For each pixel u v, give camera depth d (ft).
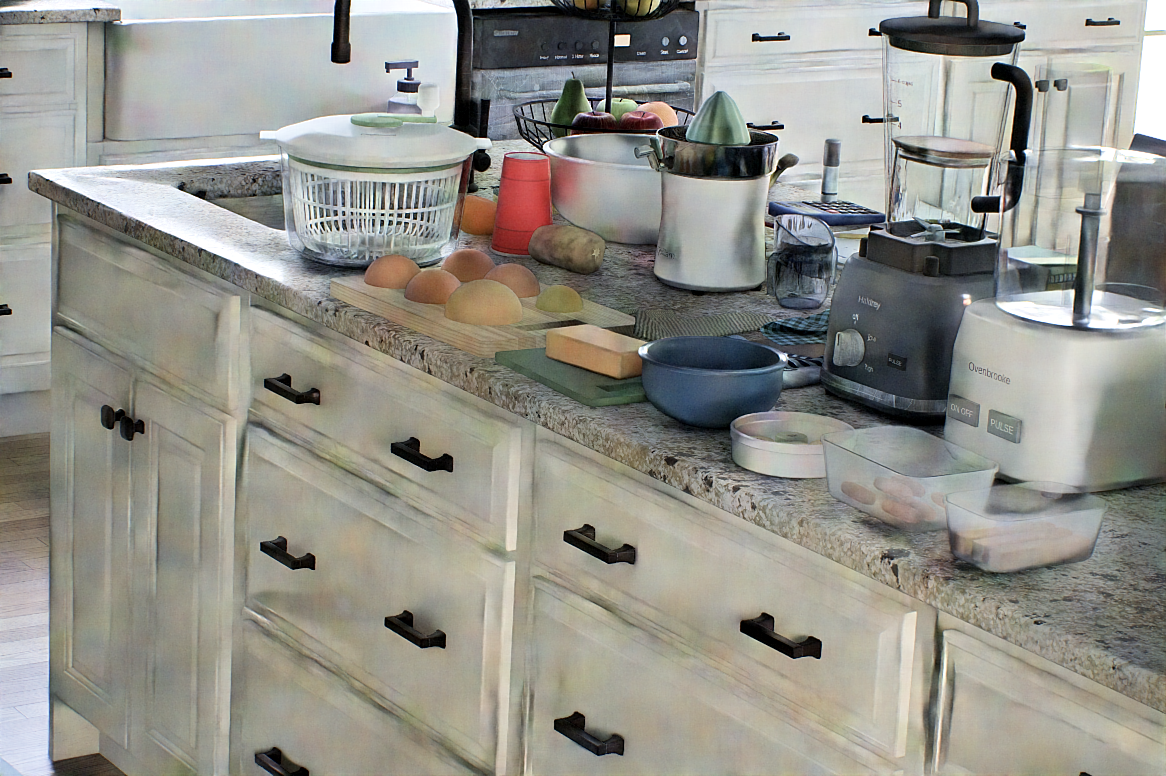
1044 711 8.560
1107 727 8.365
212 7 21.977
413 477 11.486
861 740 9.398
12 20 19.479
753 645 9.716
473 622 11.212
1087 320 9.826
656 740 10.250
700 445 10.109
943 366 10.442
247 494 12.743
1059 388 9.588
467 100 14.160
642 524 10.190
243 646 12.918
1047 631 8.442
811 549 9.331
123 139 20.134
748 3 22.930
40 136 19.845
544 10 22.098
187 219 13.302
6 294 19.982
